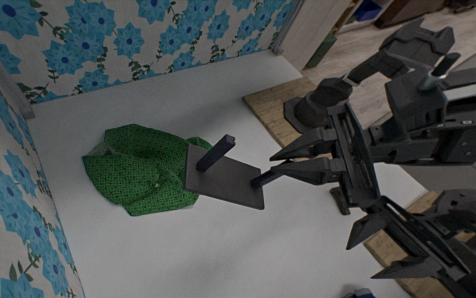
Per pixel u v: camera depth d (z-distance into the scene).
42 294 0.303
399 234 0.406
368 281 0.596
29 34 0.538
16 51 0.553
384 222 0.373
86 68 0.674
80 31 0.584
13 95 0.607
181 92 0.819
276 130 0.786
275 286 0.549
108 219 0.558
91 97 0.736
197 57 0.868
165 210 0.590
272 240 0.605
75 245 0.517
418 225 0.367
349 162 0.271
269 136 0.789
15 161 0.422
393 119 0.239
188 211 0.604
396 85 0.203
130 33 0.654
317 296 0.555
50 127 0.655
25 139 0.556
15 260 0.275
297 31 1.693
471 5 3.672
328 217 0.670
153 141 0.665
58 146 0.630
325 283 0.574
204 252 0.559
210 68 0.916
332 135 0.292
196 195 0.622
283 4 0.874
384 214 0.385
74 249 0.512
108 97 0.749
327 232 0.645
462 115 0.248
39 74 0.621
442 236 0.382
